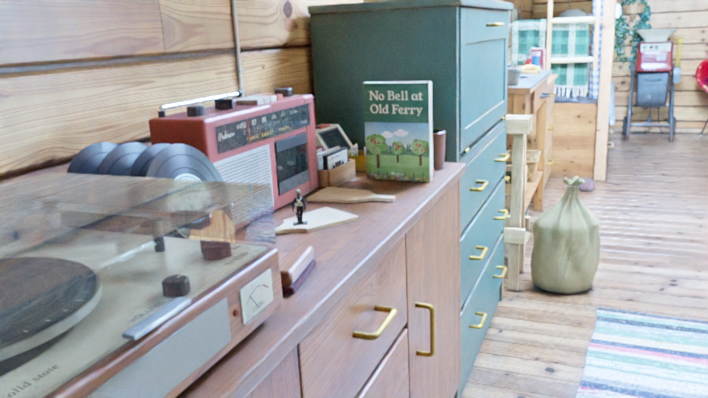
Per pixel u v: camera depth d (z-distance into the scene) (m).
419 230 1.159
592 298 2.430
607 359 1.978
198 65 1.211
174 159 0.826
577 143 4.222
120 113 1.025
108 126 1.002
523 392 1.832
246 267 0.633
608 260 2.806
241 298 0.618
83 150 0.852
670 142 5.378
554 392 1.824
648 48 5.378
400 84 1.257
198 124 0.914
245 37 1.361
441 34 1.488
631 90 5.612
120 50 1.017
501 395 1.822
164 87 1.123
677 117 5.775
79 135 0.948
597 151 4.142
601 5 3.988
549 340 2.124
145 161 0.812
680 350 2.010
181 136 0.933
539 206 3.573
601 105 4.058
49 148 0.898
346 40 1.581
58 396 0.417
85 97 0.955
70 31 0.922
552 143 4.283
